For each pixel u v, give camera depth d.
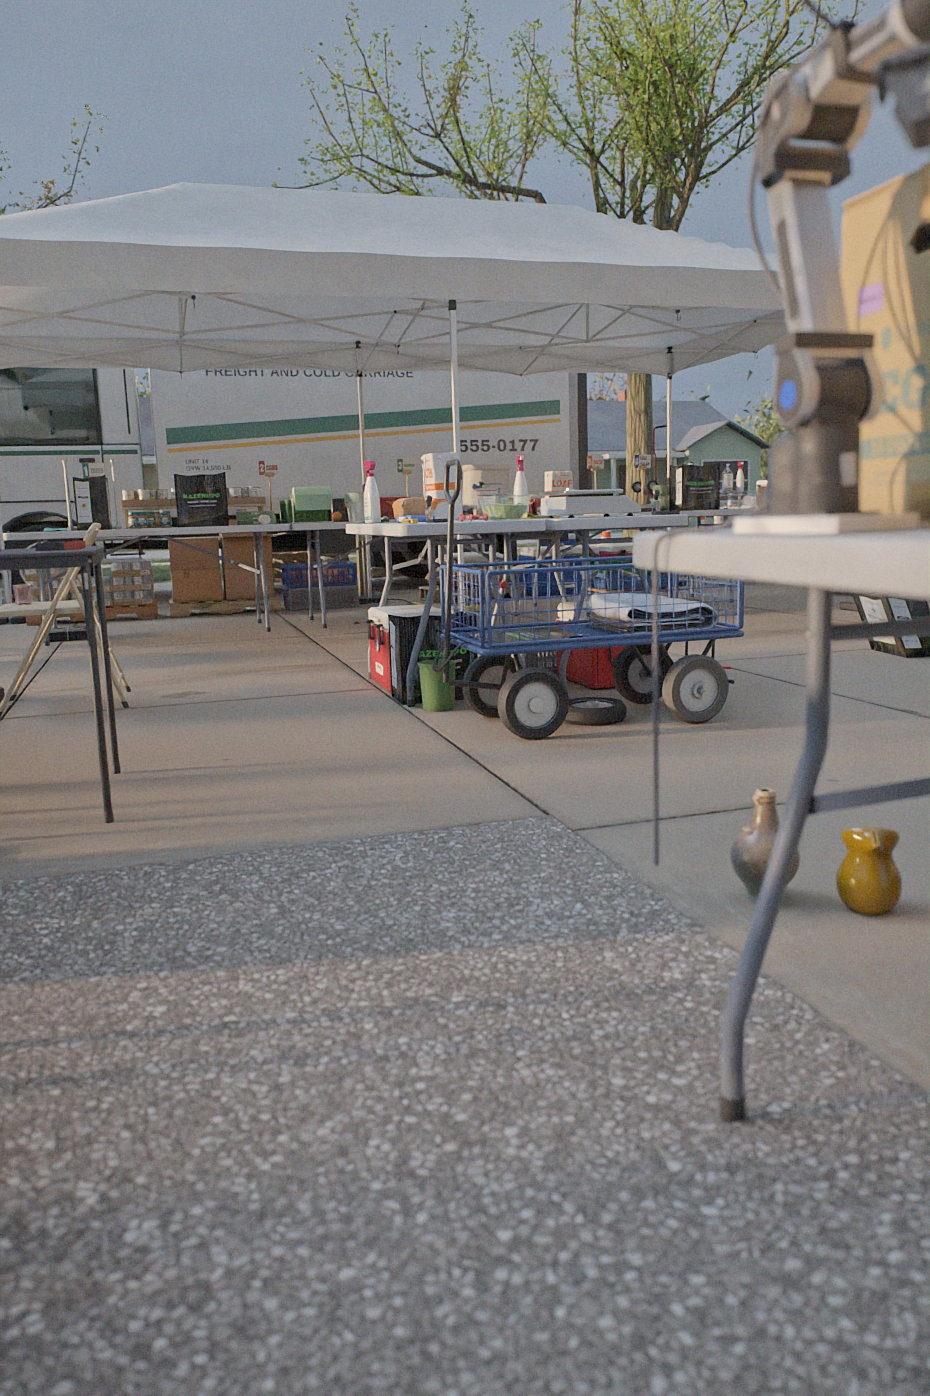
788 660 5.112
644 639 3.537
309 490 7.267
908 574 0.822
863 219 1.174
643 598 3.909
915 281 1.098
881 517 1.024
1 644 6.919
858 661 5.009
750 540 1.053
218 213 6.649
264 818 2.692
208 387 9.737
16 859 2.423
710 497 7.996
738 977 1.281
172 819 2.709
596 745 3.404
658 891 2.093
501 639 3.603
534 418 10.728
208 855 2.408
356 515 7.322
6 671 5.607
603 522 4.119
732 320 8.657
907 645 5.053
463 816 2.653
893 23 0.890
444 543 4.128
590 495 4.159
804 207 1.056
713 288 6.627
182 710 4.276
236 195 6.956
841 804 1.240
